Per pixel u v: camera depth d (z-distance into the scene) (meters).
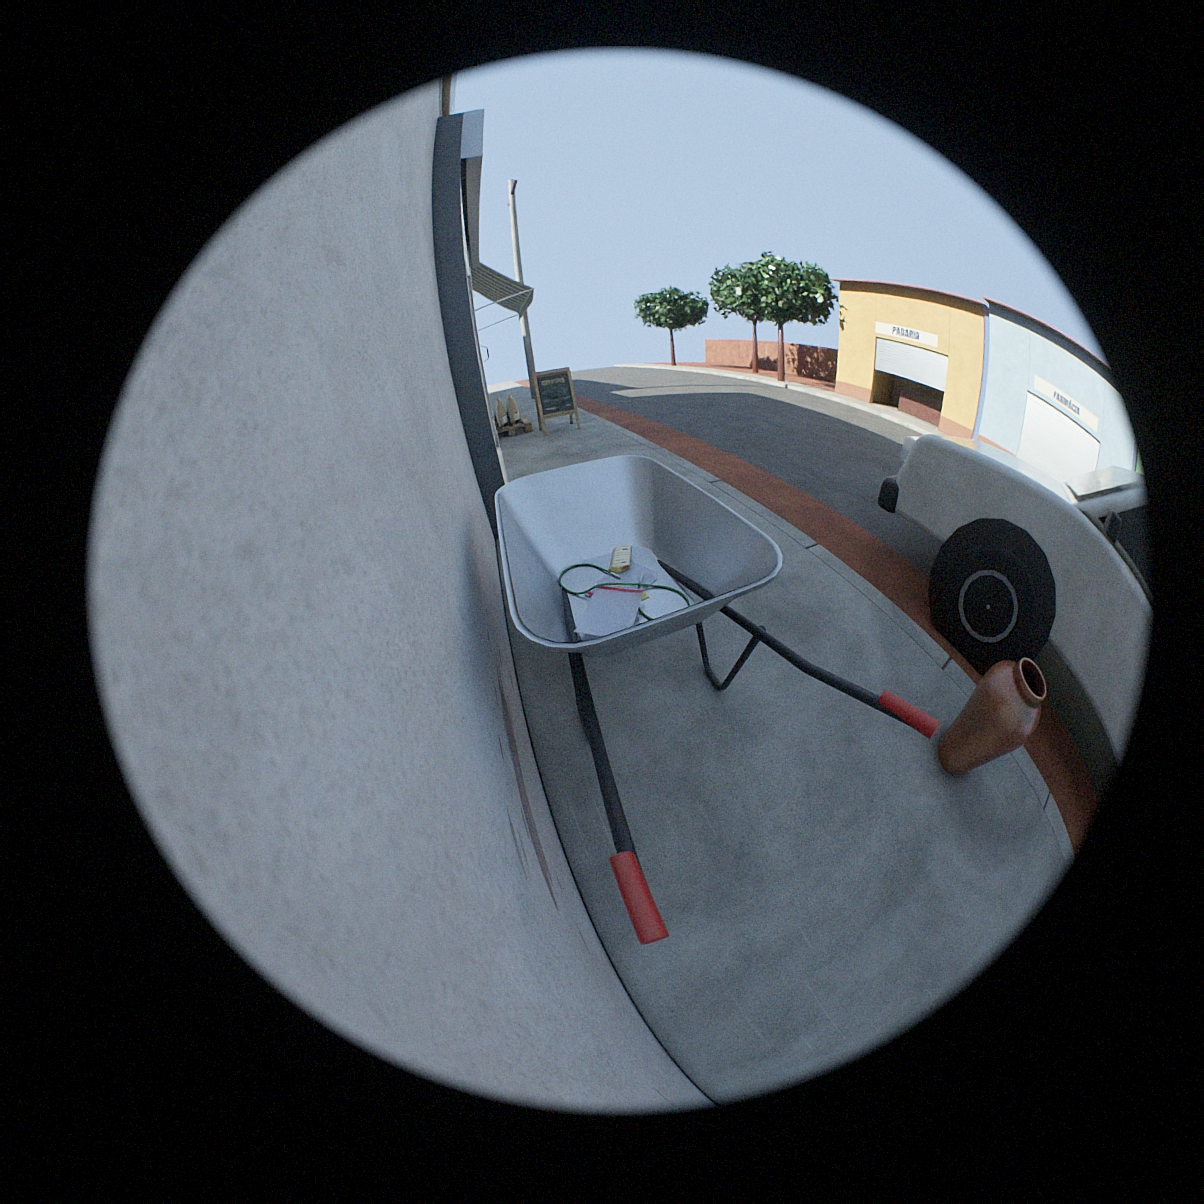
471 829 0.303
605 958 0.413
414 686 0.333
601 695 1.083
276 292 0.082
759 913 0.482
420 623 0.419
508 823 0.434
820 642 1.155
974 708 0.529
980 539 0.884
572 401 3.917
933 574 1.206
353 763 0.167
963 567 1.004
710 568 0.898
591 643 0.528
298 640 0.154
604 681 1.127
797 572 1.500
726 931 0.460
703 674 1.114
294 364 0.149
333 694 0.178
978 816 0.412
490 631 0.959
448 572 0.659
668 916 0.519
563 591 1.000
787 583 1.444
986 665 0.903
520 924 0.250
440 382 0.971
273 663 0.121
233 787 0.051
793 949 0.365
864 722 0.857
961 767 0.541
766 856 0.610
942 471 1.006
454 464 1.040
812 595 1.365
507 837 0.396
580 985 0.233
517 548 0.883
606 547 1.155
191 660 0.052
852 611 1.258
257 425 0.115
